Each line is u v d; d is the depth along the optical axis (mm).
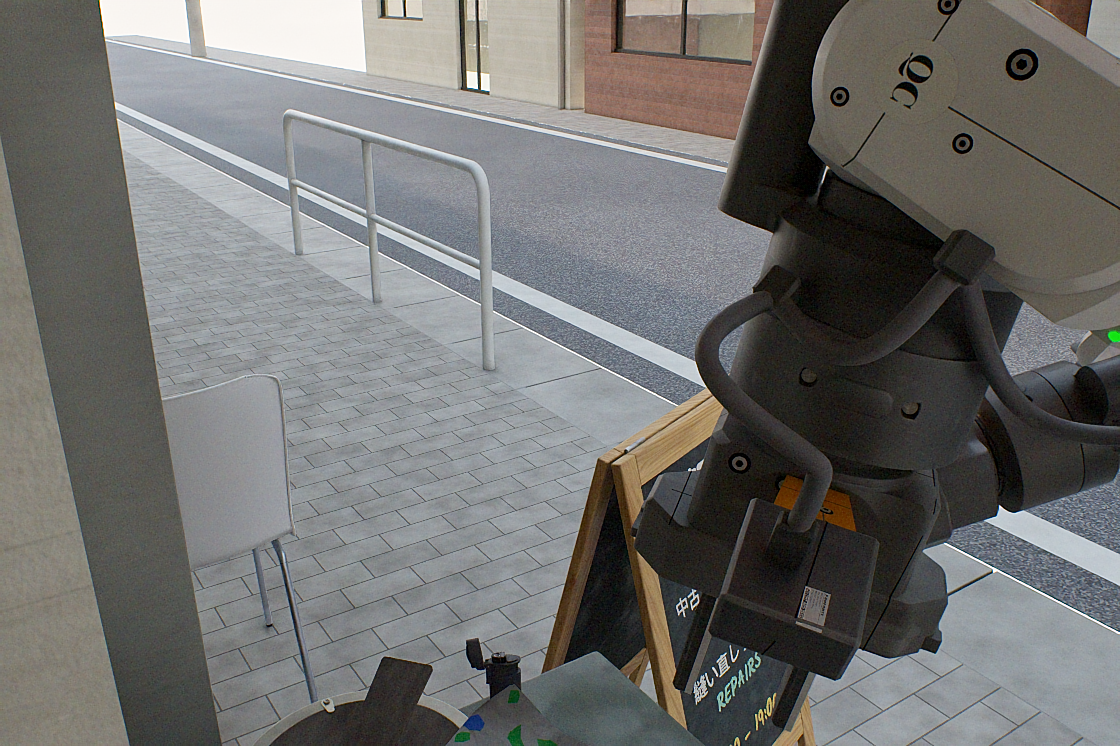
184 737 715
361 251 5772
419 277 5264
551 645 1606
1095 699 2160
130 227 586
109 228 579
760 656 1737
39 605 192
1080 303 273
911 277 305
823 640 288
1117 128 252
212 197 7250
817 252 321
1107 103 252
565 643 1620
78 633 198
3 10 514
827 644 288
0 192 166
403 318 4636
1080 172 260
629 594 1797
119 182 574
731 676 1656
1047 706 2143
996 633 2389
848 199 323
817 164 349
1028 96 262
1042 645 2342
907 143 282
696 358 291
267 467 1856
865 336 316
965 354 317
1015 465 634
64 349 586
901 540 354
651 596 1459
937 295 277
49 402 181
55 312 577
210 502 1795
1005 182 270
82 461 613
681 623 1535
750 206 354
